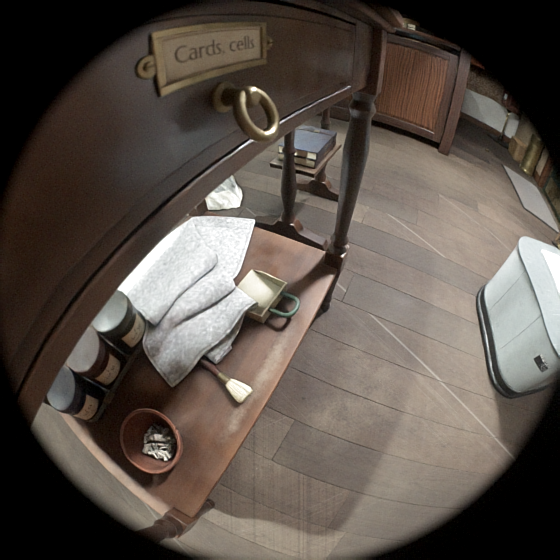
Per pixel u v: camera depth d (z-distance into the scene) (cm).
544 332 40.3
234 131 10.0
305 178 120.4
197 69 6.3
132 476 32.2
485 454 46.7
